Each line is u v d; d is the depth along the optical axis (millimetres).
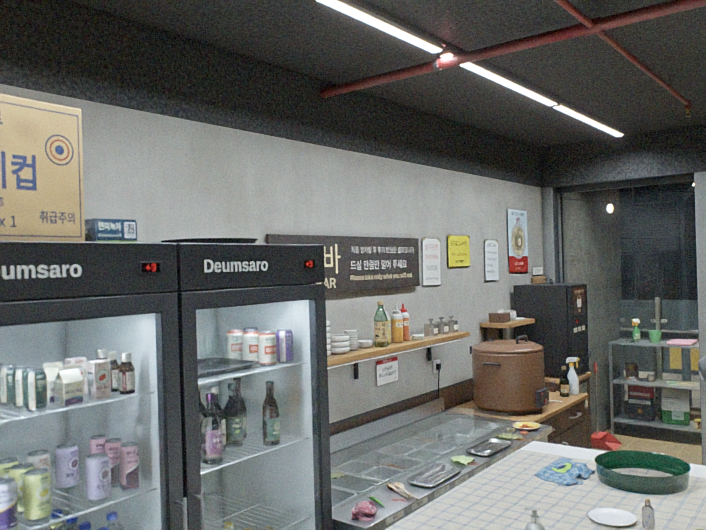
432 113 4272
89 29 2402
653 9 2392
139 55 2566
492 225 4936
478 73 3245
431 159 4267
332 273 3411
